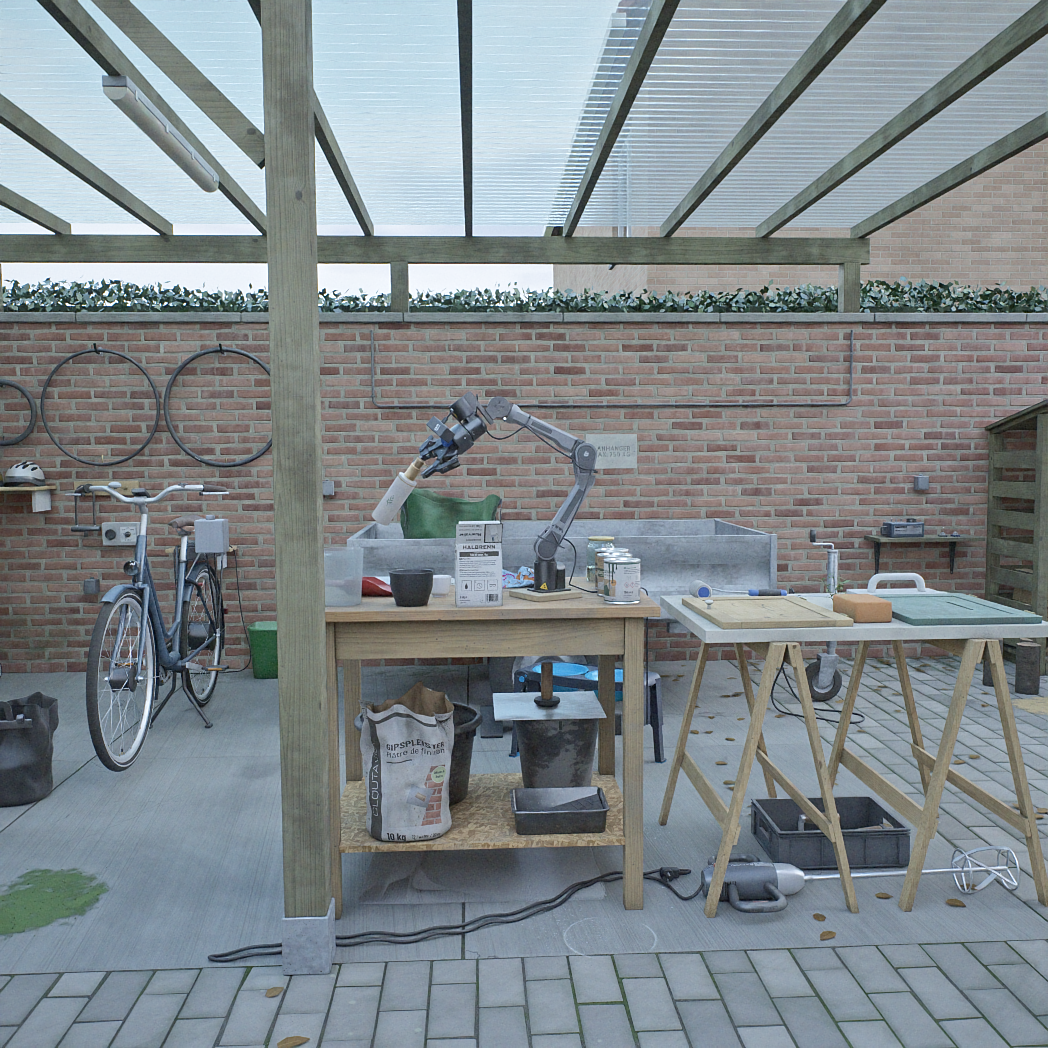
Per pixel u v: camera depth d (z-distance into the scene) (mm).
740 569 4692
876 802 3259
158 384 5785
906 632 2722
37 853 3197
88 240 5765
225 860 3132
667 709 4928
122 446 5803
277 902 2836
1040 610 5573
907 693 3410
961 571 6127
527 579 3077
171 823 3449
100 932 2665
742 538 4661
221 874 3028
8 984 2411
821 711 4872
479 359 5873
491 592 2697
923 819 2757
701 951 2552
